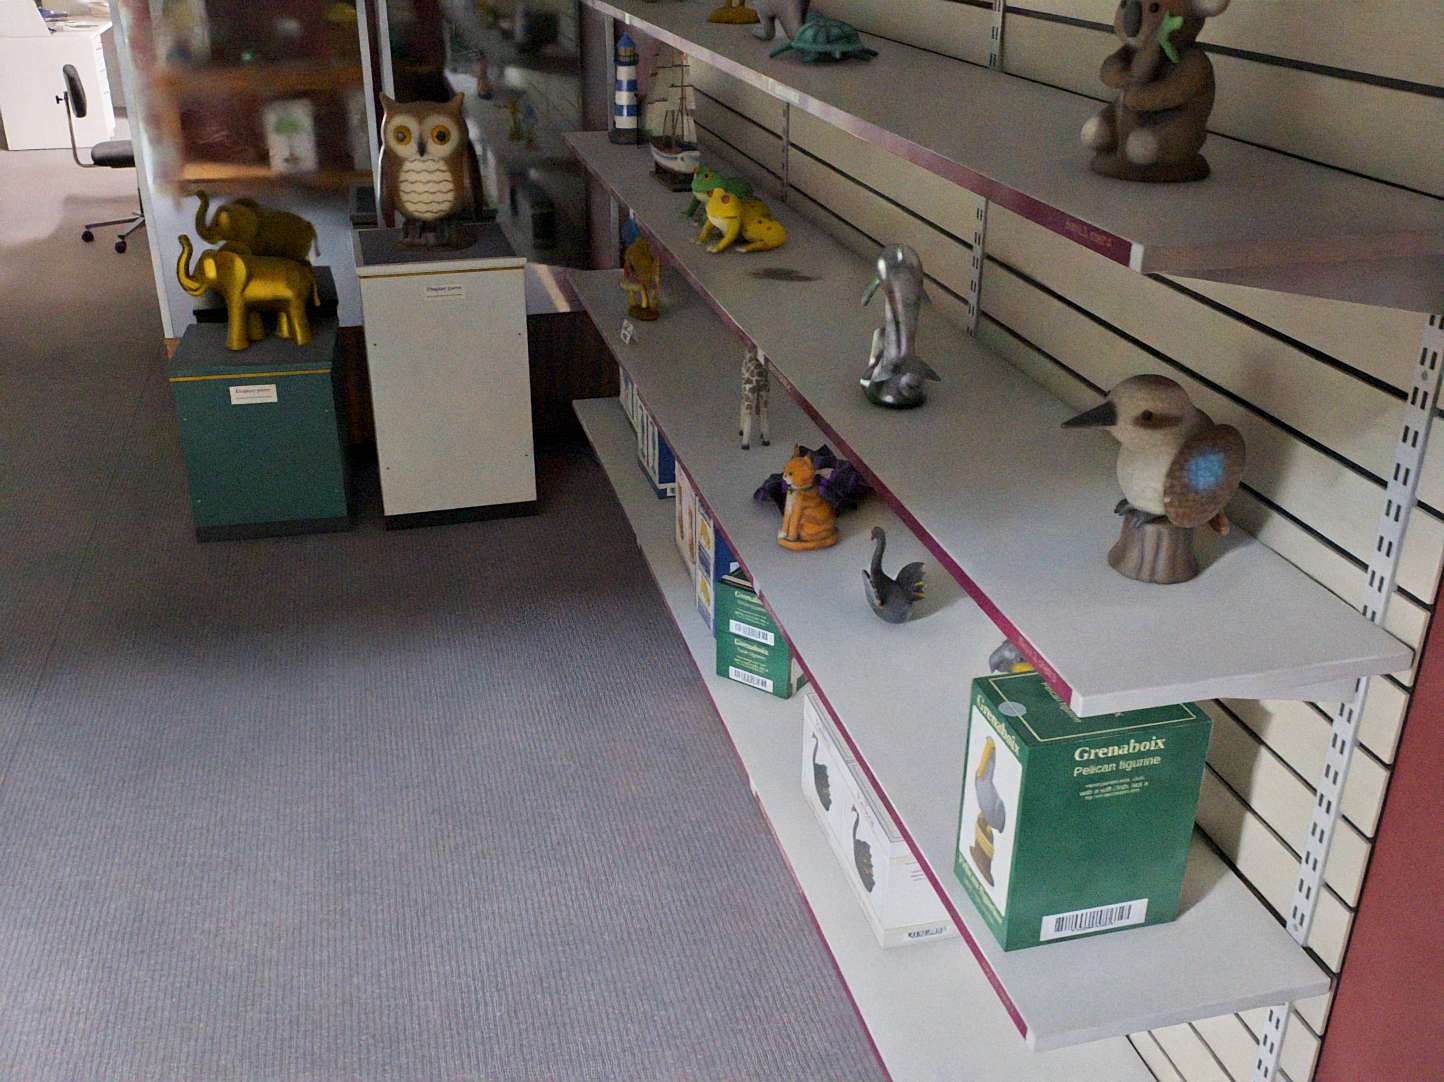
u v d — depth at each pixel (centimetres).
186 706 317.7
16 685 325.6
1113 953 131.4
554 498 425.1
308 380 382.0
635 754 301.0
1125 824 128.3
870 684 175.1
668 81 279.7
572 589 370.7
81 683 326.5
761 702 236.4
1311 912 130.8
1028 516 137.2
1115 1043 167.4
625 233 338.5
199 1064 222.0
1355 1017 127.9
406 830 276.7
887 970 178.4
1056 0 160.5
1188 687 109.1
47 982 238.3
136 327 584.4
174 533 401.3
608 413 363.8
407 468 396.9
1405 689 116.5
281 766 296.4
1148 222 98.4
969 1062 164.6
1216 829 145.5
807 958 244.3
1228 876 141.6
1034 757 122.1
